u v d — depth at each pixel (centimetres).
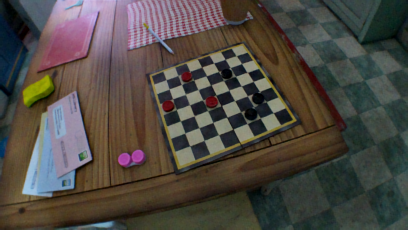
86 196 43.9
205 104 54.3
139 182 45.3
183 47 66.5
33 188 44.8
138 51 67.4
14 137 53.6
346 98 139.6
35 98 59.0
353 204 103.4
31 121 56.2
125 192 44.2
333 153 45.4
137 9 81.0
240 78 57.9
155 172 46.4
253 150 47.6
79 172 47.1
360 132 125.5
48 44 75.5
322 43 169.3
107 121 54.2
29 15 153.4
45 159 48.5
